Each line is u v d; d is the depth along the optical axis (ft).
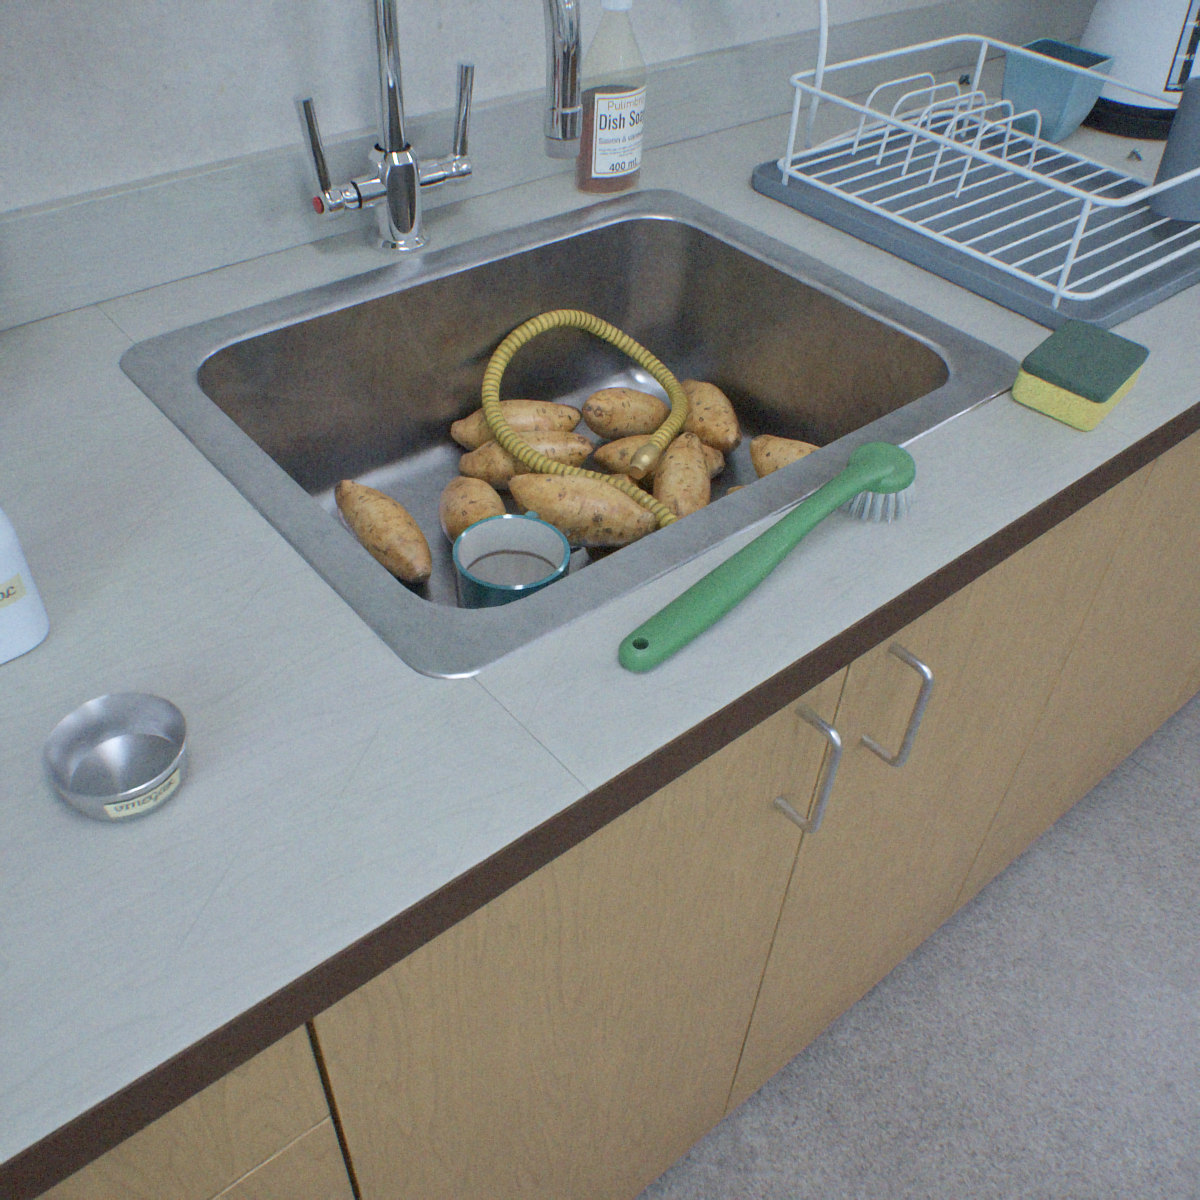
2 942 1.522
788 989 3.584
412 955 1.877
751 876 2.763
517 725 1.860
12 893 1.579
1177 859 5.332
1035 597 3.043
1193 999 4.785
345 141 3.050
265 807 1.713
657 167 3.684
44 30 2.479
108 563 2.111
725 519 2.281
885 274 3.173
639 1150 3.483
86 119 2.641
